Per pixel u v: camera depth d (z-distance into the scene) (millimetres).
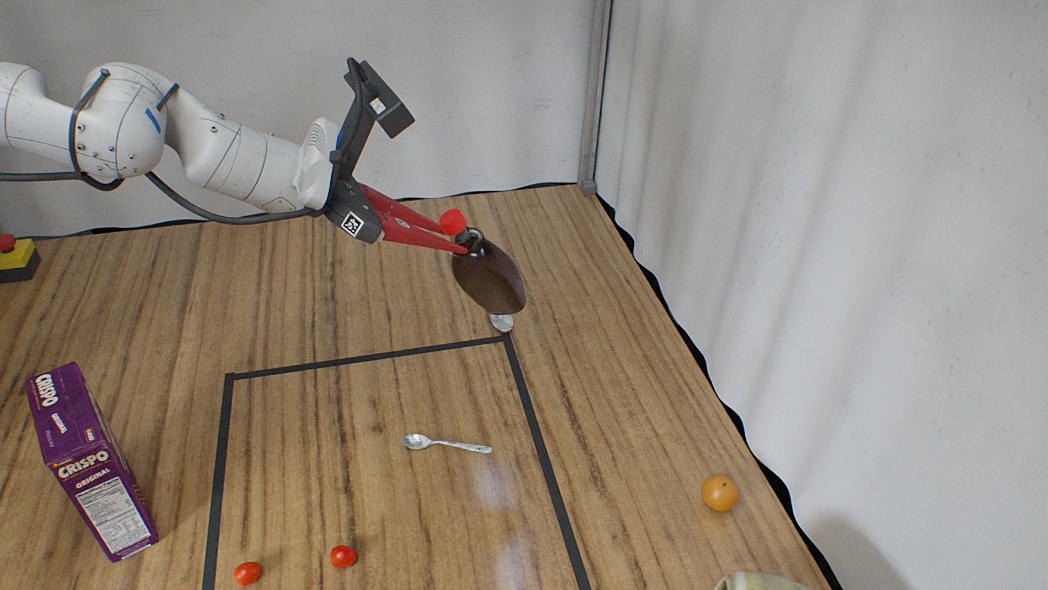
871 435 796
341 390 1132
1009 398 601
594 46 1423
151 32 1247
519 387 1148
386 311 1287
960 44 609
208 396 1114
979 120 595
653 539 937
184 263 1385
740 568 906
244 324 1249
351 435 1061
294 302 1300
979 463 641
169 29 1252
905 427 742
